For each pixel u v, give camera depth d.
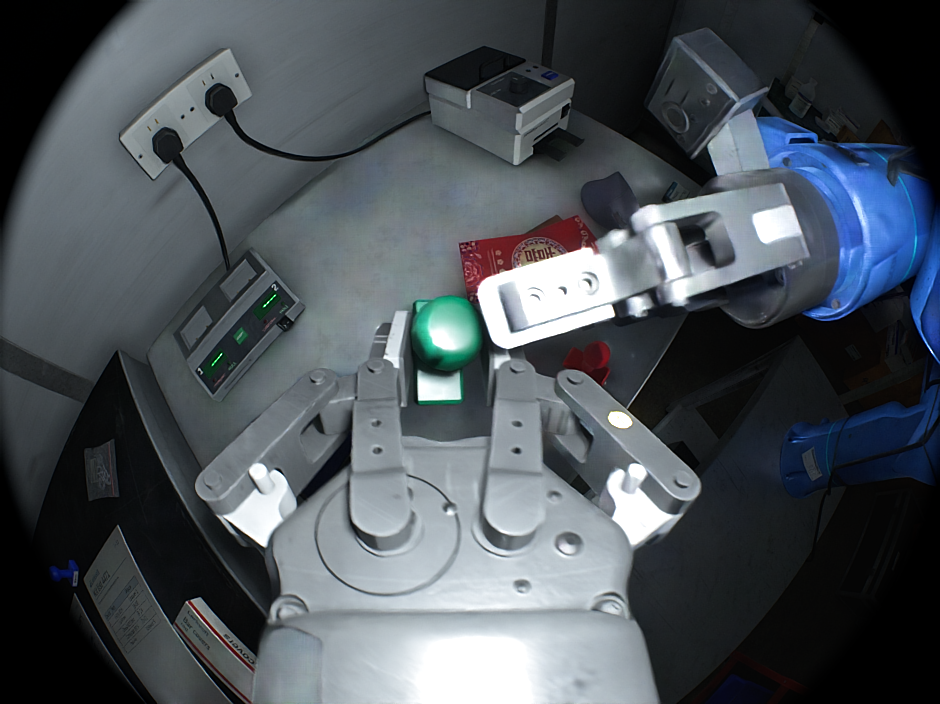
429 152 0.558
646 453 0.091
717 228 0.084
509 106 0.437
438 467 0.088
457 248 0.488
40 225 0.199
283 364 0.442
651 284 0.088
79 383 0.360
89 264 0.304
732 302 0.152
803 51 0.690
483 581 0.063
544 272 0.102
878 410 0.310
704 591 0.452
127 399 0.368
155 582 0.281
